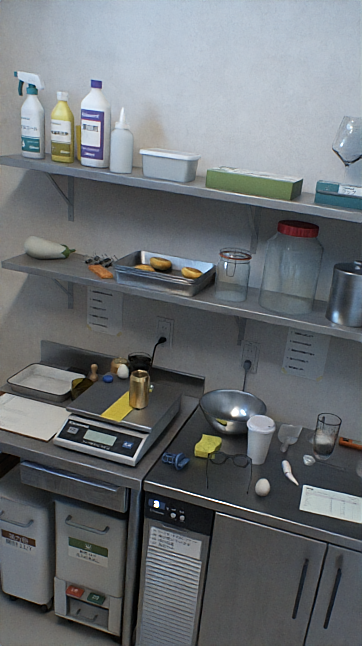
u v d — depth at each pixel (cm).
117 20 186.1
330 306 181.3
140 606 200.1
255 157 189.8
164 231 208.3
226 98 185.5
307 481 185.6
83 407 192.3
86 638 224.8
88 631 227.8
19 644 219.4
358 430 215.8
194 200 200.9
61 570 212.3
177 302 188.7
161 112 193.0
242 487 179.1
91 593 211.7
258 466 190.3
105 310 227.4
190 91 187.9
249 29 176.2
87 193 211.3
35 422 198.9
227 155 192.1
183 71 186.2
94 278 195.7
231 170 177.6
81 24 189.8
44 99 202.8
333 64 173.3
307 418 220.0
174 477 179.9
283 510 171.1
